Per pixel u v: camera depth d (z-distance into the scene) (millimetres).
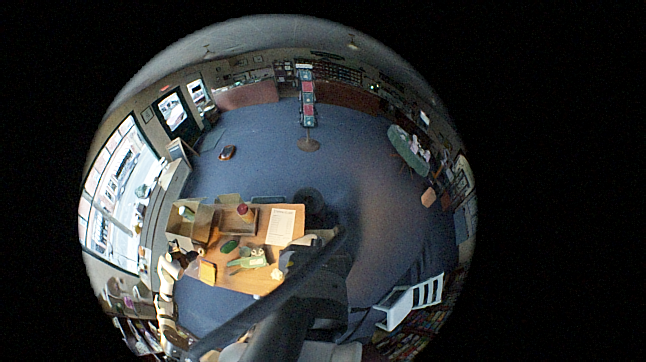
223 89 2540
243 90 2732
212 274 732
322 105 2922
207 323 1219
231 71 2820
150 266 1176
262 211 880
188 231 893
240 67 2672
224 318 1265
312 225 1404
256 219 836
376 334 730
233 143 2469
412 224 1355
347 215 1613
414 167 1148
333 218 1625
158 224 1516
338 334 76
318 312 87
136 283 904
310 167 1966
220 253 805
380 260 1309
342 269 163
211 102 2465
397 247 1306
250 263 719
